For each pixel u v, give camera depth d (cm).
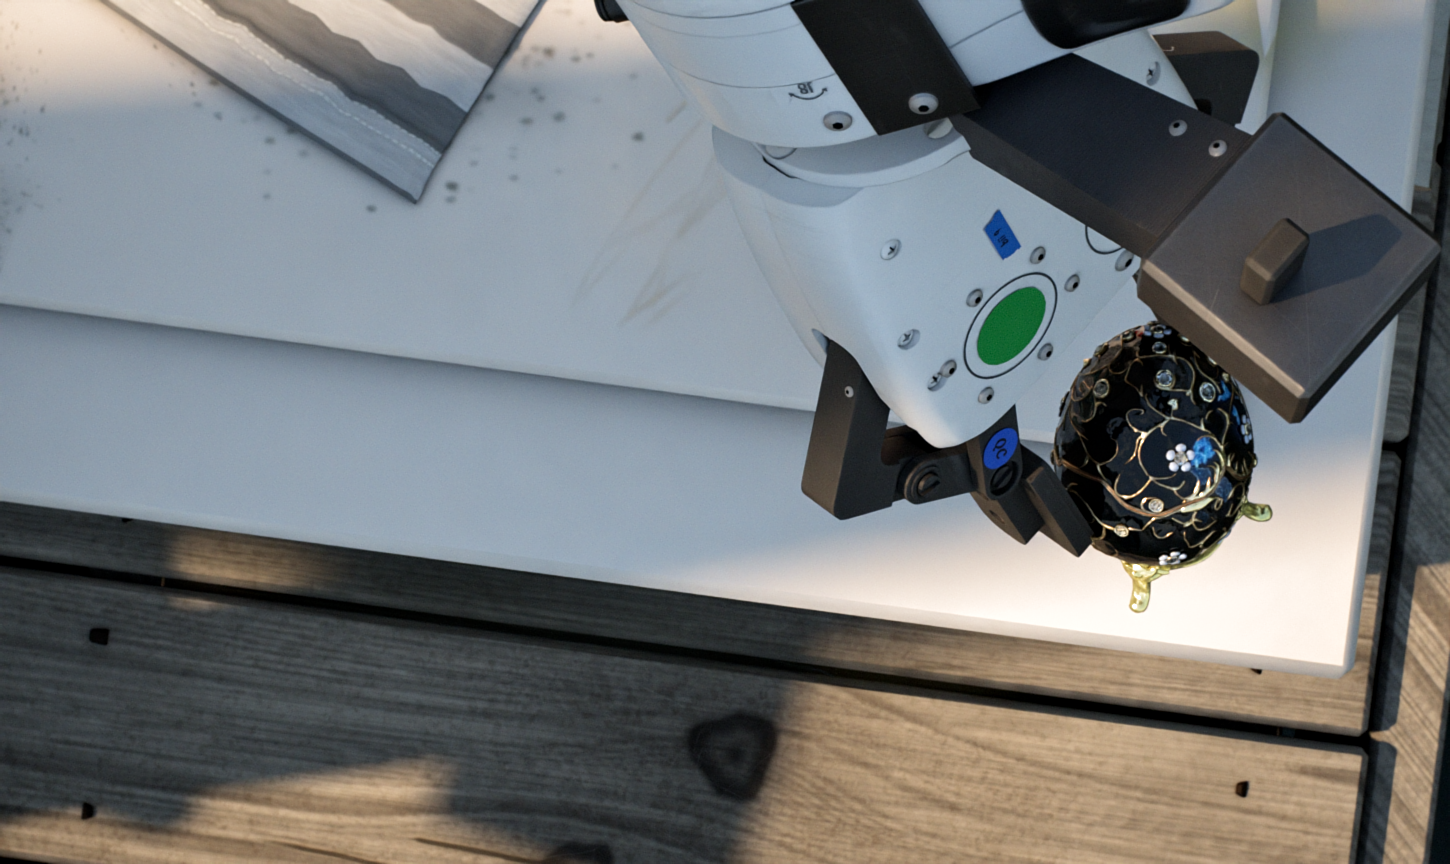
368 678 168.8
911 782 168.7
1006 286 78.4
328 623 169.0
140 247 109.9
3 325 111.2
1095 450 86.0
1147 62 78.2
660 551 110.9
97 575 172.3
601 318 109.8
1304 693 168.8
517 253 109.9
